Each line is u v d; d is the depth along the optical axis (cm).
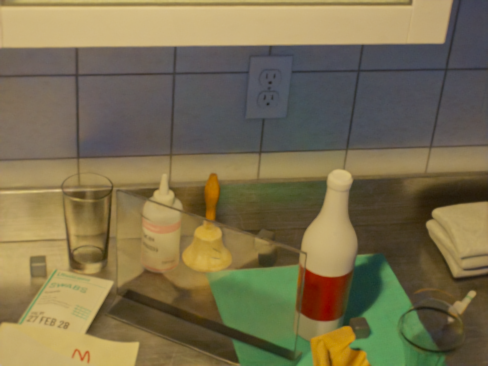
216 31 126.7
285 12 127.0
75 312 158.4
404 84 174.0
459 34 170.6
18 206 171.3
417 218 188.4
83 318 157.9
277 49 166.0
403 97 175.4
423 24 131.5
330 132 176.6
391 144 180.3
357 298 169.4
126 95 165.5
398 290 172.0
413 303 169.7
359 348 159.3
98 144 169.5
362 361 149.9
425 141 181.3
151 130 169.9
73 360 151.8
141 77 164.3
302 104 172.5
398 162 182.7
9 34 121.9
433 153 183.0
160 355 154.8
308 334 158.7
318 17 128.2
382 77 172.5
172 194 166.9
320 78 170.4
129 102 166.3
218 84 167.5
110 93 164.8
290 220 183.3
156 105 167.5
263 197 179.5
